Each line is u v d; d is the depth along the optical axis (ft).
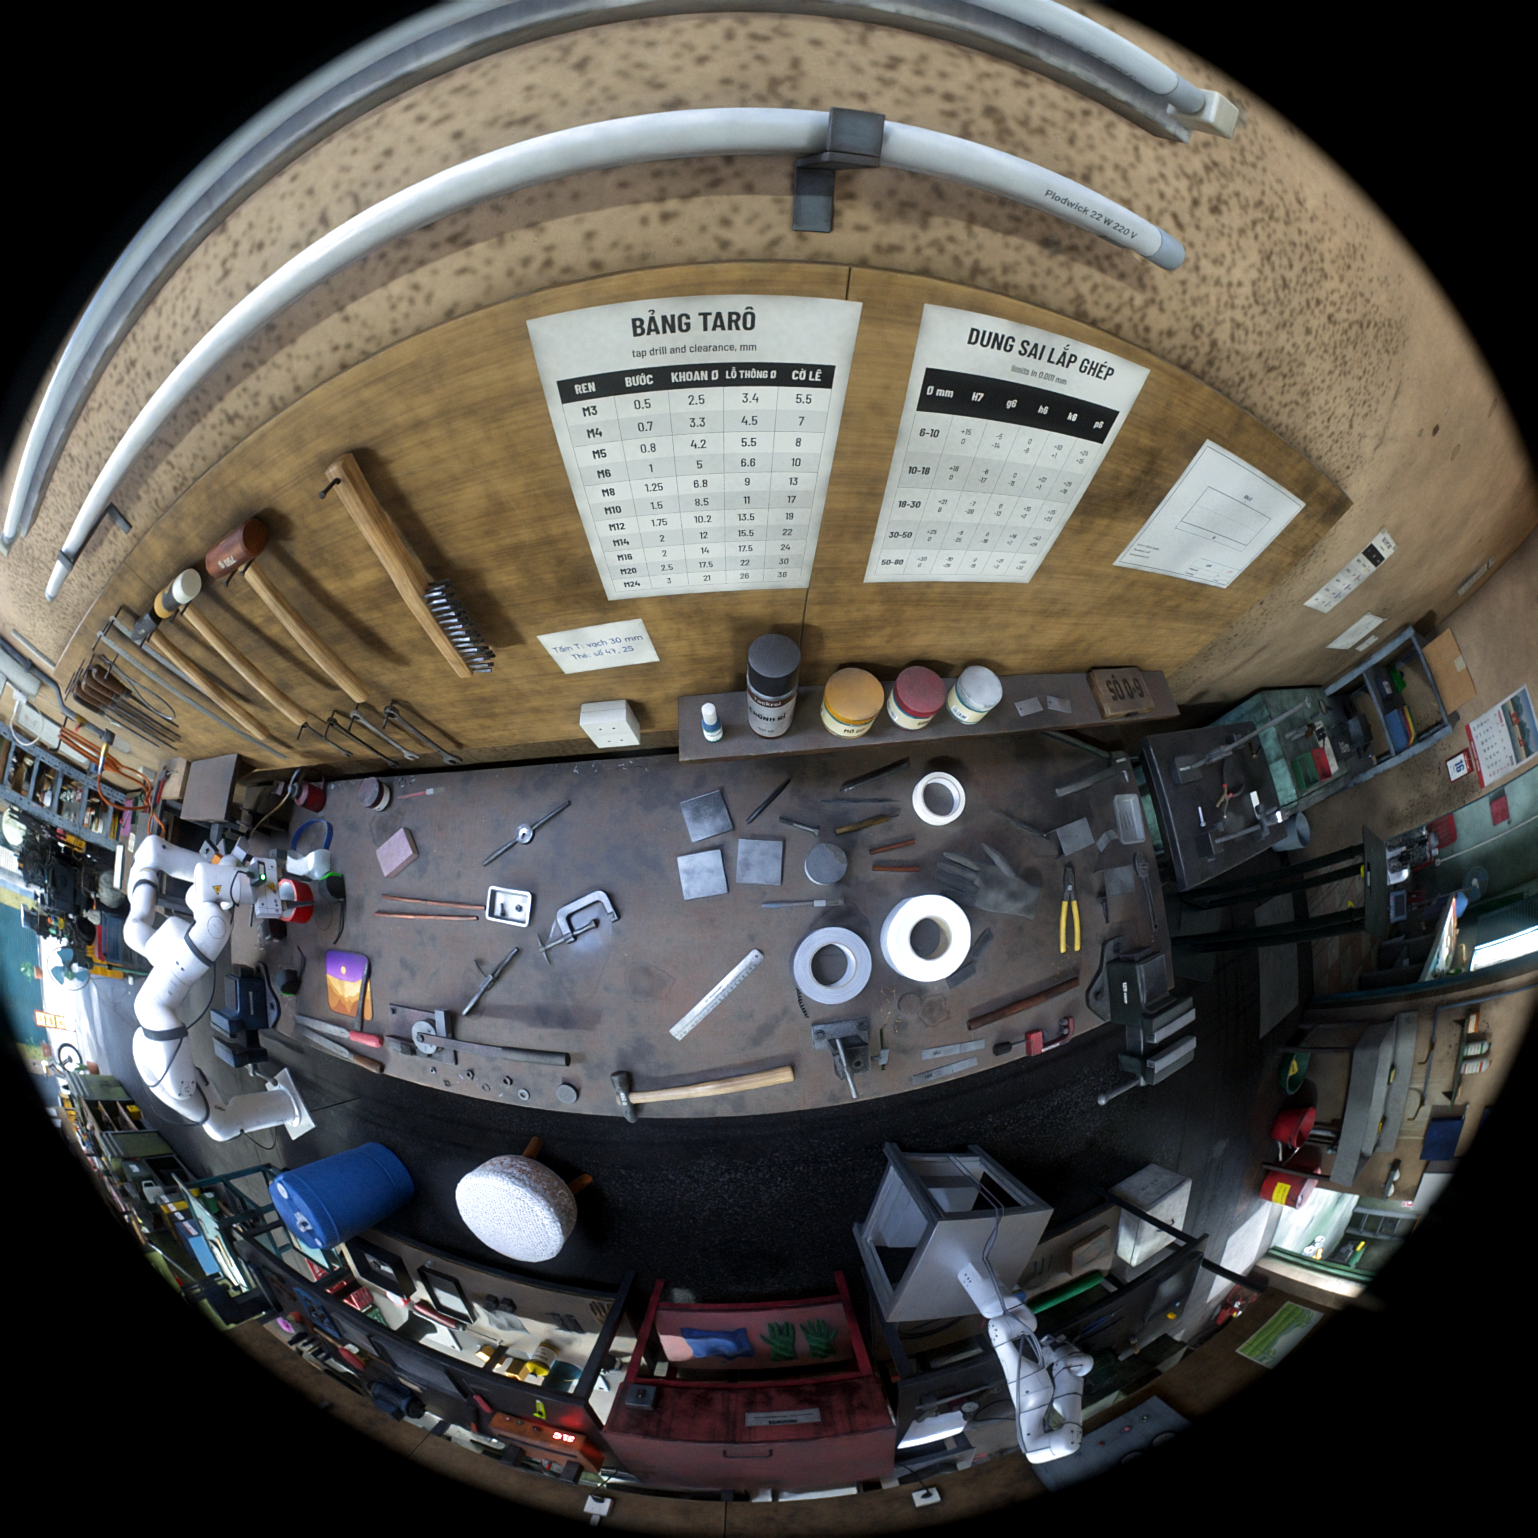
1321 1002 3.636
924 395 0.869
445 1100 3.909
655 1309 2.396
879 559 1.434
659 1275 3.070
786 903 2.600
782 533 1.298
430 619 1.189
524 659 1.722
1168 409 0.763
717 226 0.529
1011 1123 4.057
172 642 0.874
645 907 2.582
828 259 0.617
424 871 2.570
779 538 1.317
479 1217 2.353
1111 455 0.969
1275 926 3.051
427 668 1.645
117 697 0.793
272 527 0.762
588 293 0.569
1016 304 0.606
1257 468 0.835
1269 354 0.479
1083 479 1.072
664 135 0.231
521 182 0.256
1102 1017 2.229
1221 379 0.660
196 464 0.460
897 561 1.446
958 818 2.837
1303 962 4.381
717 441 0.976
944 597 1.645
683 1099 2.127
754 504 1.183
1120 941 2.432
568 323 0.620
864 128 0.222
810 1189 3.793
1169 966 2.369
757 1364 1.936
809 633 1.810
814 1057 2.256
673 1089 2.105
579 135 0.200
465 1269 2.206
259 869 1.624
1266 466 0.810
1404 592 1.231
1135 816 2.826
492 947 2.418
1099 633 1.928
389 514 0.925
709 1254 3.299
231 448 0.484
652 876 2.657
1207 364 0.636
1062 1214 3.269
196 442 0.404
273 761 2.188
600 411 0.843
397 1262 1.860
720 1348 2.080
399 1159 3.281
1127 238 0.299
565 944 2.465
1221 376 0.650
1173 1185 2.600
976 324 0.673
